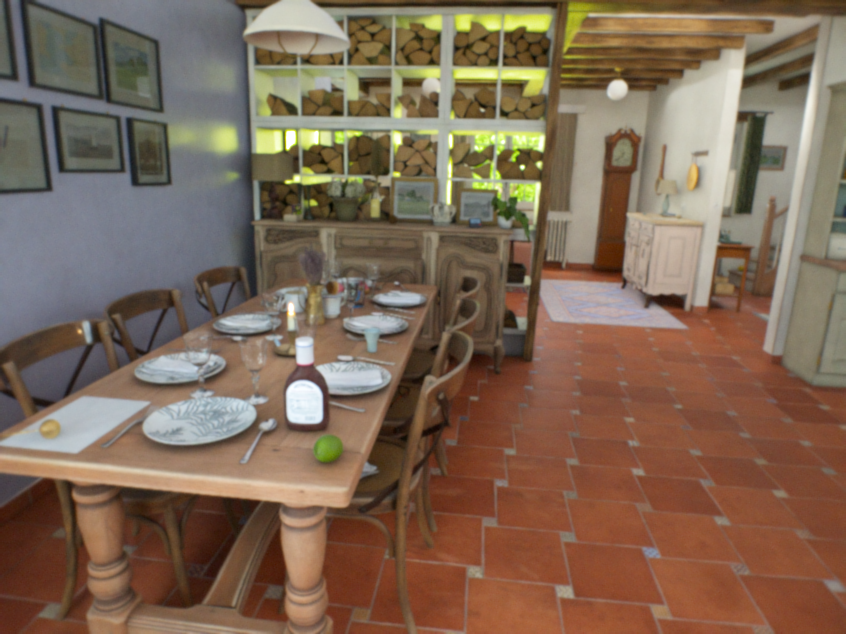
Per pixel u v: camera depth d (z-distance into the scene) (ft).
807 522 7.659
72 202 8.102
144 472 3.879
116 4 8.764
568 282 25.002
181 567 5.493
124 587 4.921
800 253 13.757
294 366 6.047
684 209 21.342
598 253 28.139
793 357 13.862
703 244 19.436
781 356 14.413
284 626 4.929
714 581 6.486
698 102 20.451
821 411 11.496
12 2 6.806
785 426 10.739
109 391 5.219
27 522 7.184
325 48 6.991
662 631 5.741
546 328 17.345
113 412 4.768
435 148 13.579
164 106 10.303
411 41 12.989
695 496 8.269
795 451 9.728
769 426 10.725
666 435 10.256
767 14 13.456
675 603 6.134
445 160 13.514
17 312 7.214
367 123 13.508
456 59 13.020
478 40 12.976
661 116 24.807
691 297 20.092
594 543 7.155
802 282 13.640
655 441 10.008
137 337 9.892
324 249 12.934
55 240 7.813
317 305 7.618
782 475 8.909
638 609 6.040
